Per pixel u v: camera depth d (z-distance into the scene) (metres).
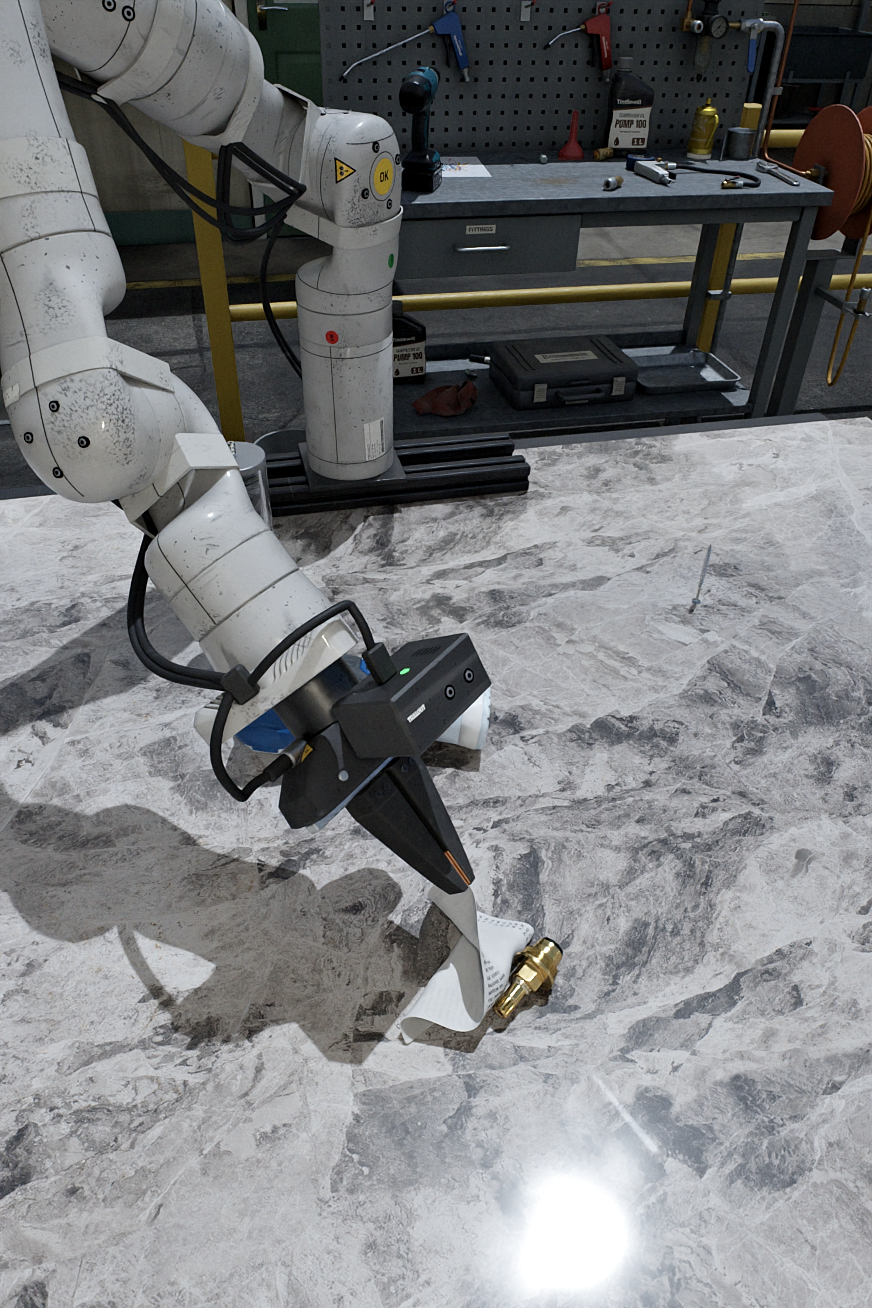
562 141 2.444
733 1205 0.447
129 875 0.595
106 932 0.561
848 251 2.561
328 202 0.765
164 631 0.796
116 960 0.547
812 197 2.163
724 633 0.808
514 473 0.982
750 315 3.990
